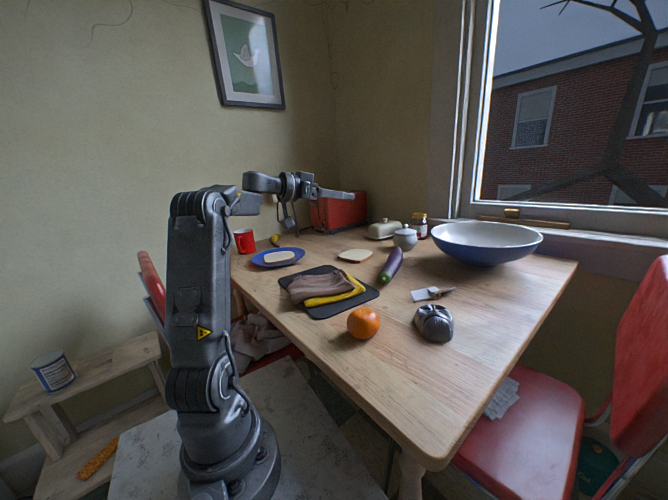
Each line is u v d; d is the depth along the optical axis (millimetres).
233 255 1035
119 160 881
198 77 974
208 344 300
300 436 446
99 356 911
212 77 1004
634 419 297
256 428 365
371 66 1140
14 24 677
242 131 1120
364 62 1163
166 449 441
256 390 550
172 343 299
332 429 453
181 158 997
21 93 713
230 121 1080
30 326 826
